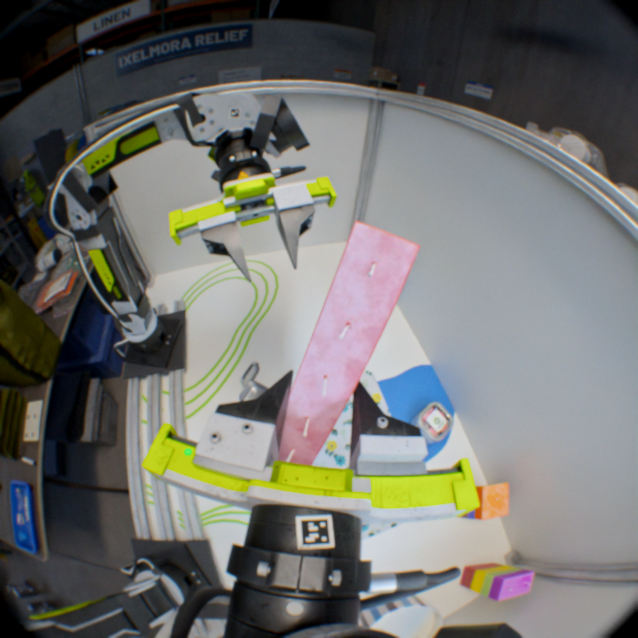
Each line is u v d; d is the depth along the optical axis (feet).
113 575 1.608
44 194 6.107
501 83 4.920
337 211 2.612
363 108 1.708
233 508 1.207
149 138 0.606
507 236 1.034
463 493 0.308
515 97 4.766
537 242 0.859
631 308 0.423
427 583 0.190
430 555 1.015
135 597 0.336
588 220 0.555
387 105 1.593
